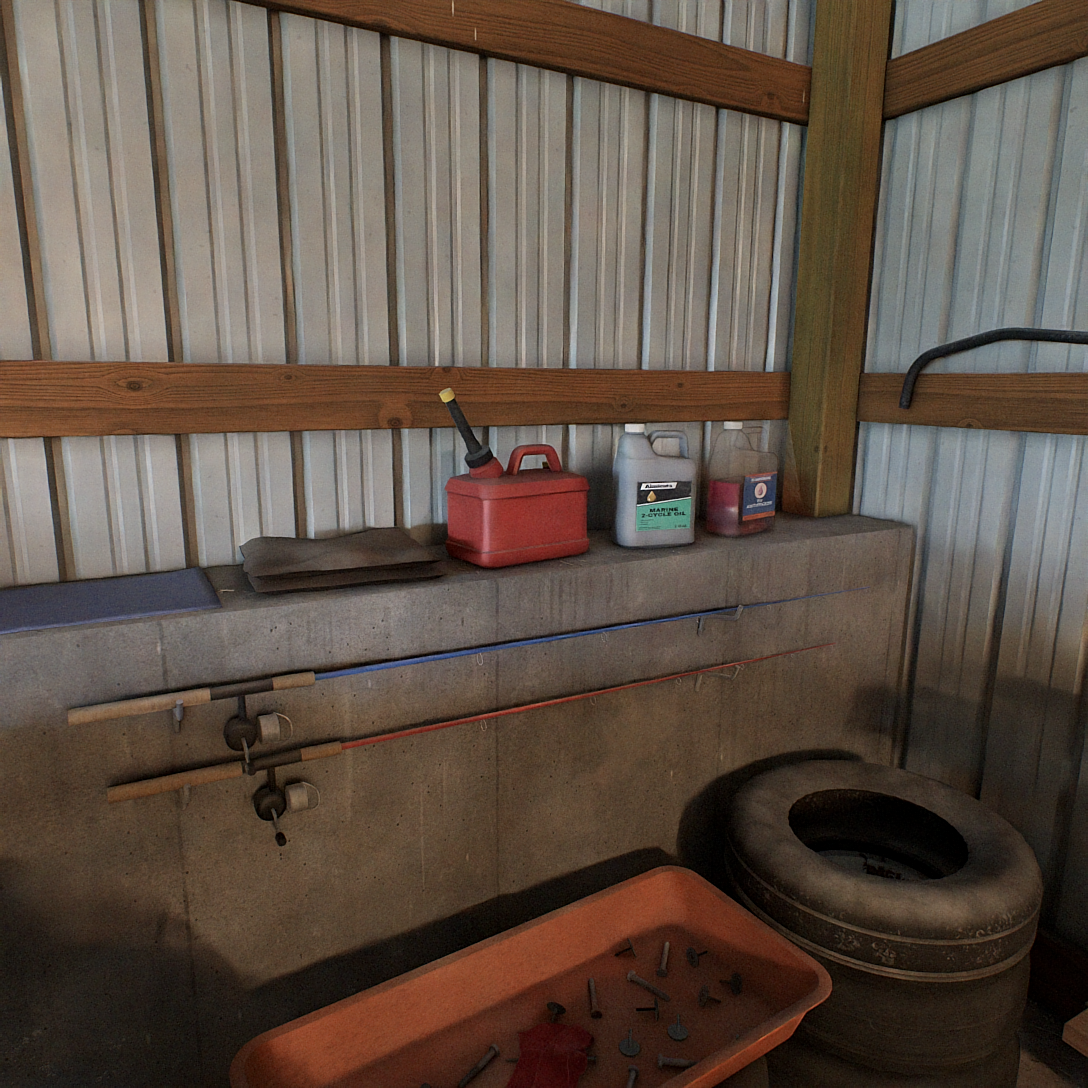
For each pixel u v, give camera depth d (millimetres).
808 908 1549
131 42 1477
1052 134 1854
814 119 2207
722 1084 1371
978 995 1543
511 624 1636
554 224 1955
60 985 1335
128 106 1492
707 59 2038
